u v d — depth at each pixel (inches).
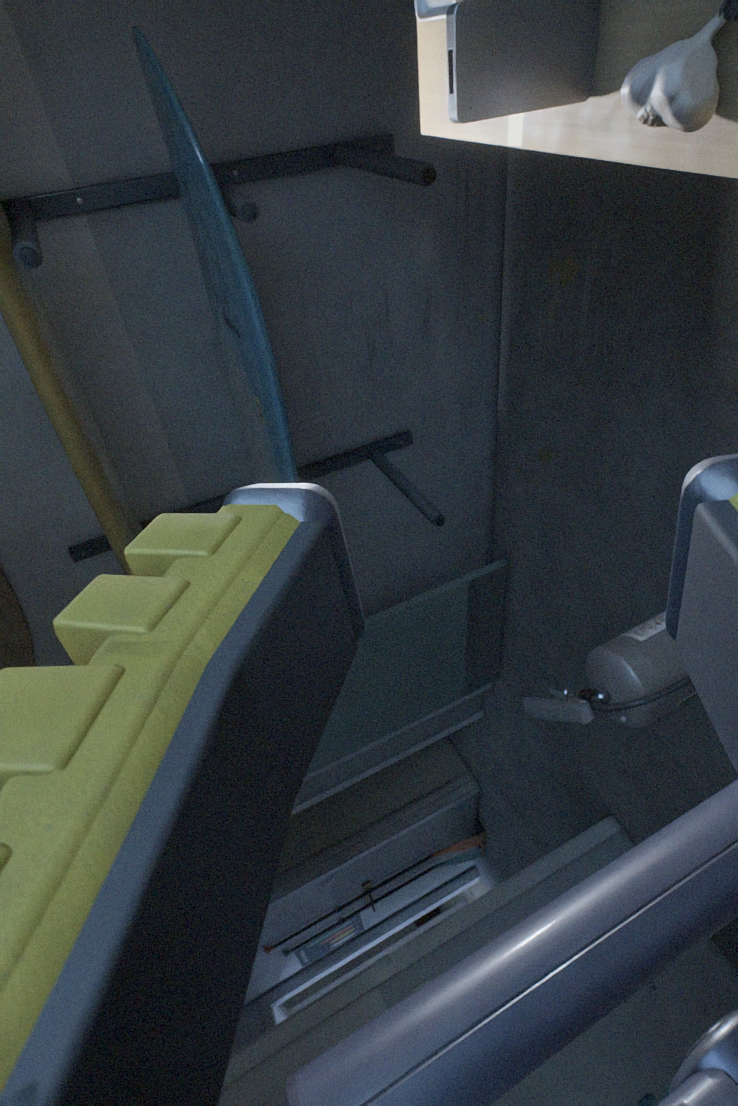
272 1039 91.94
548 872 106.05
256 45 58.56
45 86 53.56
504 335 90.05
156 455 77.33
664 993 92.29
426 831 183.43
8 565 76.51
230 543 2.31
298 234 70.04
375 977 96.62
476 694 141.66
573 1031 11.40
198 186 48.44
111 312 65.79
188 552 2.29
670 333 63.35
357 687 114.72
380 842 171.95
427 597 109.01
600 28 19.89
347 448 90.26
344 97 64.34
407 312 82.11
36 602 81.18
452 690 131.83
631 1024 89.90
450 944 99.56
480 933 100.36
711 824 13.44
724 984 92.55
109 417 71.97
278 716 2.08
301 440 85.87
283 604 2.11
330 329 78.45
